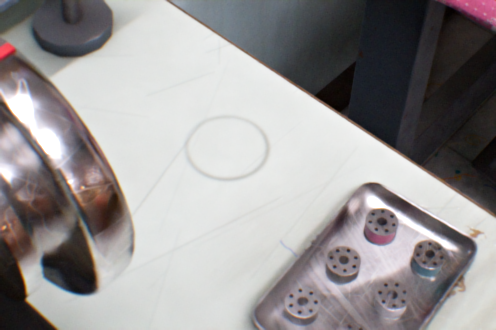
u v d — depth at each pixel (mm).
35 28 664
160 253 565
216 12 1177
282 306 547
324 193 610
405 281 568
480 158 1434
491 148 1451
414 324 546
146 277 552
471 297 569
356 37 1575
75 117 315
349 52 1584
